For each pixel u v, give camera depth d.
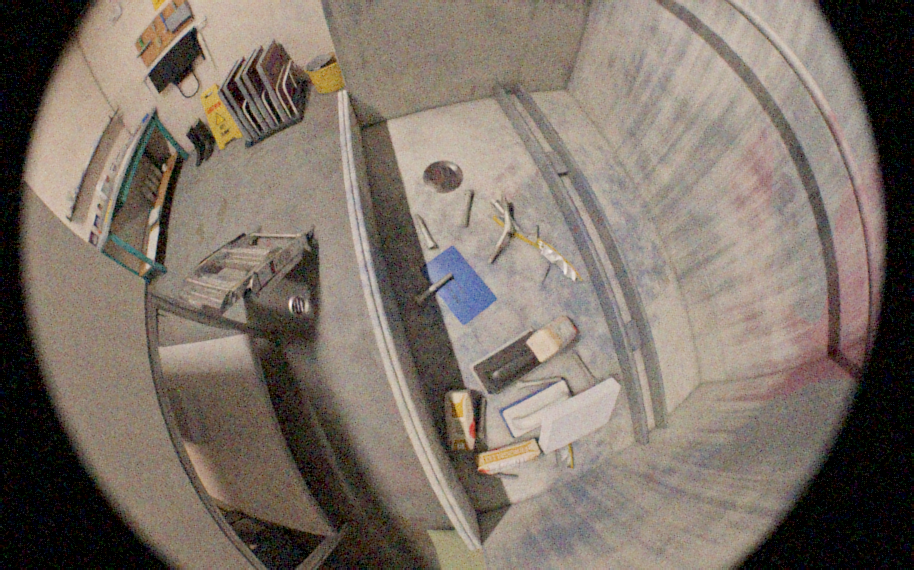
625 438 0.360
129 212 1.030
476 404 0.417
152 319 0.383
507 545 0.183
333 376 1.135
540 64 0.596
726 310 0.318
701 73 0.241
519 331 0.464
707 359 0.364
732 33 0.108
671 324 0.447
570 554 0.110
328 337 1.208
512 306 0.481
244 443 0.736
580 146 0.616
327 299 1.279
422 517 0.817
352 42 0.414
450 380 0.434
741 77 0.148
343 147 0.457
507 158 0.598
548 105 0.671
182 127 1.478
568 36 0.511
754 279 0.235
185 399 0.666
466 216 0.536
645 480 0.201
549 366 0.438
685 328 0.439
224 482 0.552
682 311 0.455
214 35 0.960
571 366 0.435
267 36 1.333
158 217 1.269
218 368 0.886
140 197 1.229
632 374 0.381
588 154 0.607
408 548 0.683
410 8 0.382
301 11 1.292
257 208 1.487
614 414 0.388
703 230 0.378
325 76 1.704
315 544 0.585
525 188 0.569
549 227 0.536
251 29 1.172
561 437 0.336
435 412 0.412
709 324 0.370
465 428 0.359
